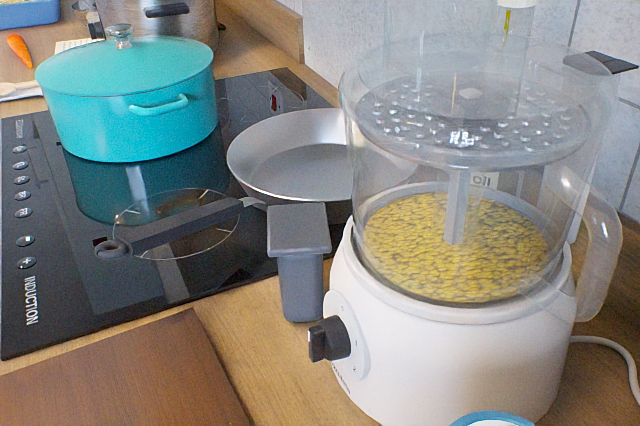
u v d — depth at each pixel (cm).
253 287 61.1
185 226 57.0
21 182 79.3
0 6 136.9
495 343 38.9
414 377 40.9
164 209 73.0
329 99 101.6
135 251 52.9
